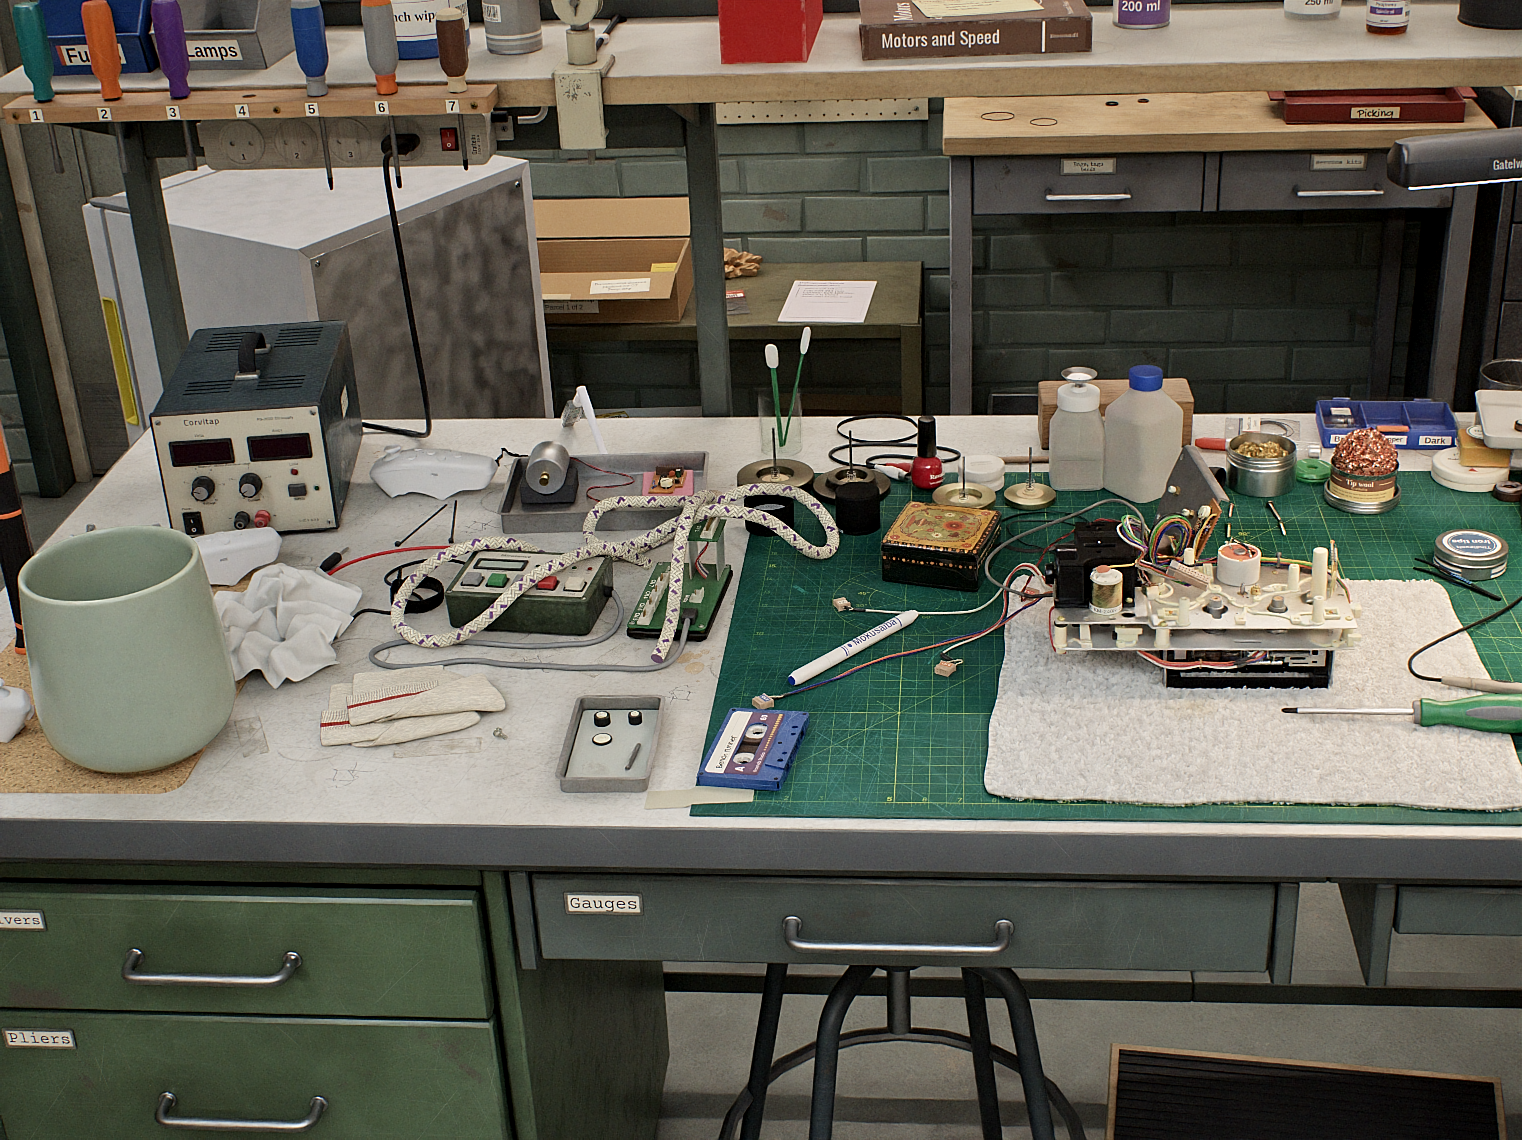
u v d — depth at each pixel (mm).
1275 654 1583
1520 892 1480
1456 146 1466
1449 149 1465
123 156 1810
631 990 2161
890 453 2058
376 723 1604
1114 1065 2317
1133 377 1889
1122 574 1607
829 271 3715
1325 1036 2514
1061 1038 2532
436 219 2948
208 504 1916
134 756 1526
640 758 1556
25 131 3898
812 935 1551
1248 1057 2309
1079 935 1530
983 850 1461
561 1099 1786
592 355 3915
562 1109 1790
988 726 1576
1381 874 1441
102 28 1752
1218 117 3117
